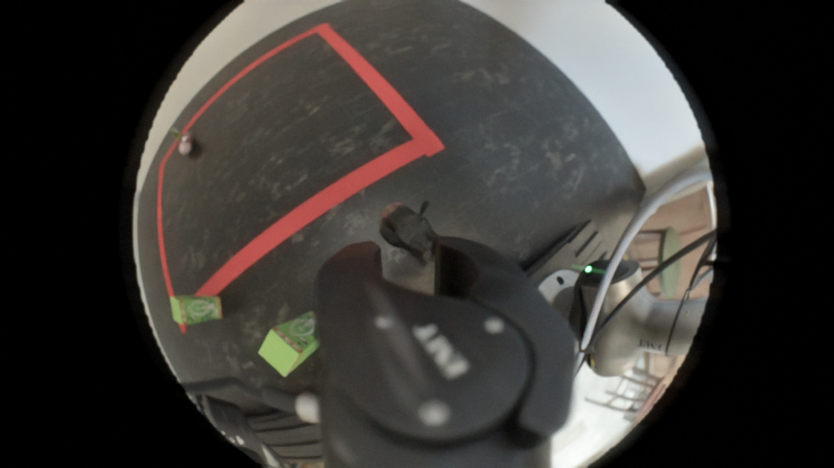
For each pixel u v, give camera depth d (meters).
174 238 0.254
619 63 0.236
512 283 0.069
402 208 0.226
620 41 0.178
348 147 0.314
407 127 0.327
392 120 0.328
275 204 0.290
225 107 0.315
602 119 0.384
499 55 0.385
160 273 0.228
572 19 0.246
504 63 0.380
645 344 0.089
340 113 0.325
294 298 0.270
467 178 0.320
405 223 0.217
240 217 0.281
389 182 0.309
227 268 0.264
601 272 0.153
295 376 0.246
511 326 0.050
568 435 0.986
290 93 0.327
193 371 0.196
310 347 0.196
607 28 0.179
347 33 0.370
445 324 0.053
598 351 0.141
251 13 0.218
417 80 0.348
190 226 0.265
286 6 0.304
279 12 0.312
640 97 0.246
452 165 0.321
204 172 0.286
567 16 0.249
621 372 0.114
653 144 0.283
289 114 0.319
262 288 0.267
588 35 0.250
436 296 0.064
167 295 0.224
